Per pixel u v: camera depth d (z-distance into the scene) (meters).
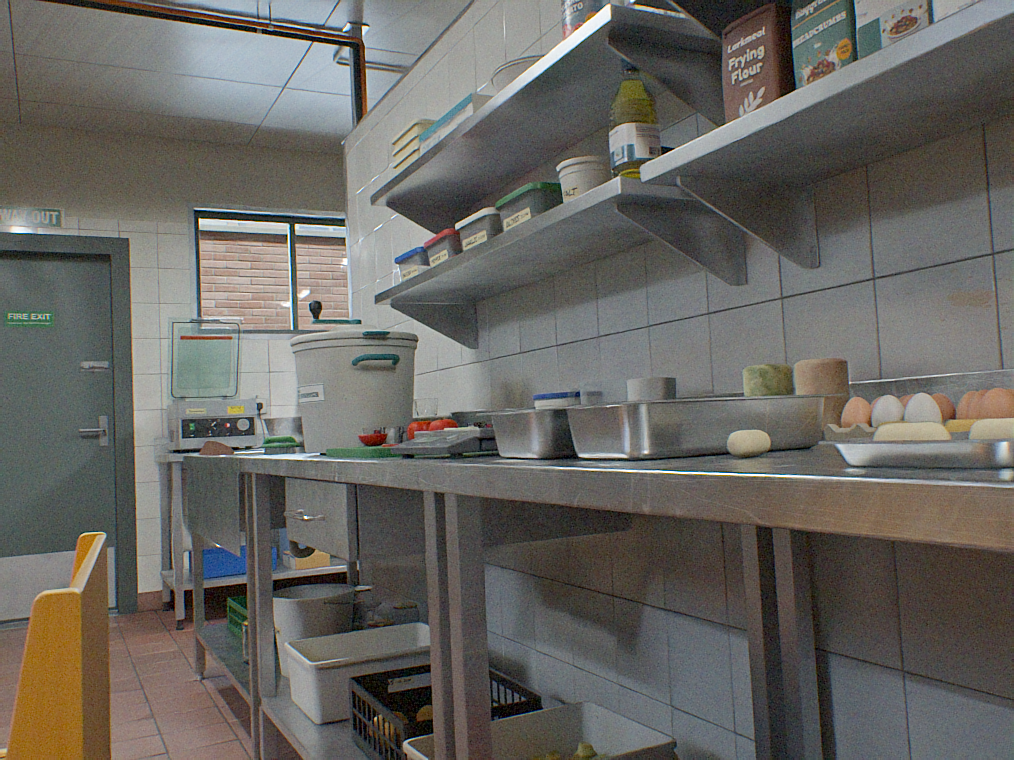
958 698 1.325
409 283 2.456
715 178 1.481
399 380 2.228
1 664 3.997
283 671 2.766
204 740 2.832
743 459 0.907
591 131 2.150
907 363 1.392
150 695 3.375
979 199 1.281
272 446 2.717
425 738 1.638
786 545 1.530
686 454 1.016
